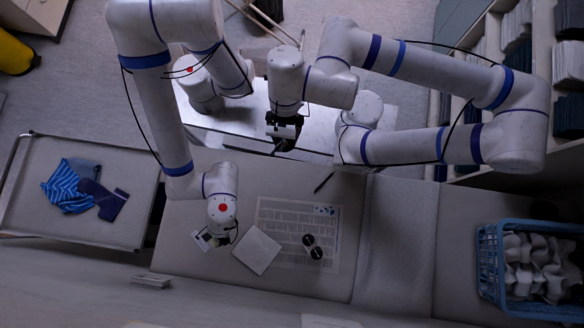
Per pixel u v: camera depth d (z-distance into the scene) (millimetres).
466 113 1959
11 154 1475
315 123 1590
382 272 1368
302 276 1381
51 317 719
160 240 1409
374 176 1421
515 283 1313
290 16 2666
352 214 1438
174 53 2588
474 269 1393
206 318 882
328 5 2691
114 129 2450
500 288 1170
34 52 2556
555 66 1259
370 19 2666
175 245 1405
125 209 1444
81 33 2619
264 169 1478
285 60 783
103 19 2648
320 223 1428
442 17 2420
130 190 1463
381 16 2673
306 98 836
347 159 1276
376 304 1336
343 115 1385
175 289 1146
